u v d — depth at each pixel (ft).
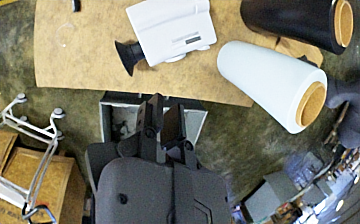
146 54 0.808
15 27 1.668
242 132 6.036
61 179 3.443
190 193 0.266
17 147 3.253
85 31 0.772
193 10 0.711
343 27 0.365
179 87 1.215
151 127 0.365
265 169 9.048
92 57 0.896
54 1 0.540
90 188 5.975
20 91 2.713
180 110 0.473
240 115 5.462
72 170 3.992
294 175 13.521
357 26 4.072
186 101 2.600
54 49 0.747
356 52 5.455
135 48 0.799
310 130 8.322
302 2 0.401
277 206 7.583
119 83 1.069
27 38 2.066
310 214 21.058
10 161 2.633
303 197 13.424
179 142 0.433
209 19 0.794
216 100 1.370
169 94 1.228
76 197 3.934
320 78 0.466
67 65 0.856
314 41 0.485
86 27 0.759
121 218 0.167
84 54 0.863
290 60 0.556
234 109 5.224
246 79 0.796
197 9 0.713
